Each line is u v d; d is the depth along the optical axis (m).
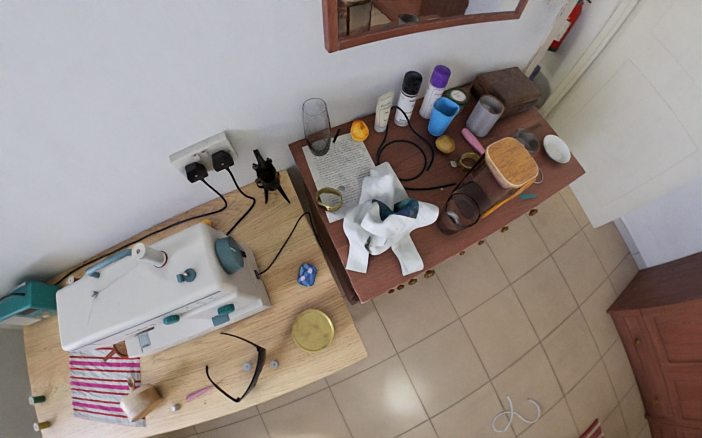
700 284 0.681
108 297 0.383
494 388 1.164
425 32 0.549
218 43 0.390
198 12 0.328
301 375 0.594
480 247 1.462
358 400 1.179
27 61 0.231
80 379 0.560
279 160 0.770
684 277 0.838
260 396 0.574
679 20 0.518
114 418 0.527
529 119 0.749
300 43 0.461
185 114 0.483
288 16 0.402
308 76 0.543
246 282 0.530
